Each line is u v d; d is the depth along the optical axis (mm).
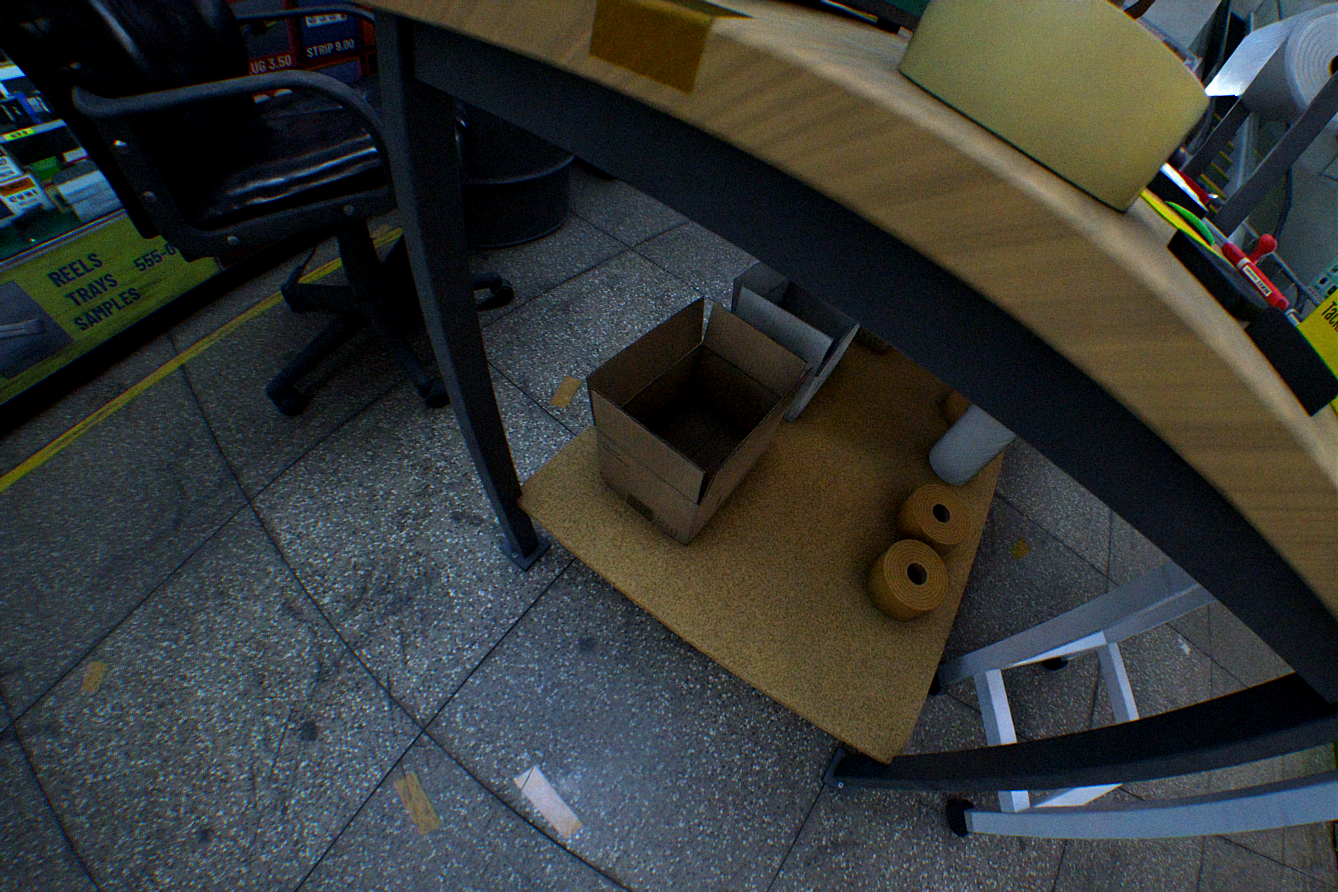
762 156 114
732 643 631
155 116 203
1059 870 733
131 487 412
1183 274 117
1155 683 1122
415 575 654
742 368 738
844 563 772
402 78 178
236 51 334
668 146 157
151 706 301
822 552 769
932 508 829
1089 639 855
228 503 524
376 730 495
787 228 160
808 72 94
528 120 174
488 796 523
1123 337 101
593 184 1479
